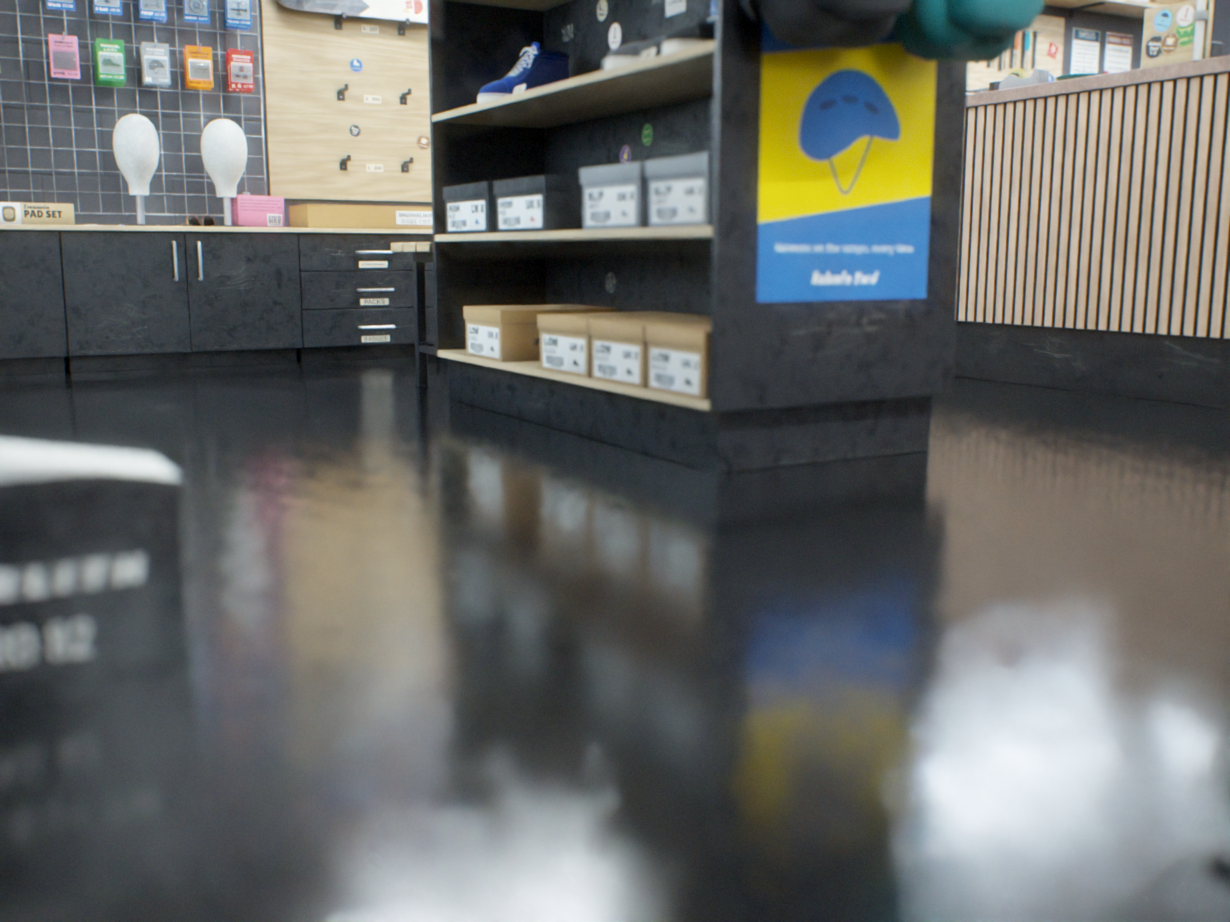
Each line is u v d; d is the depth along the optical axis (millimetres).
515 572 1575
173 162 4543
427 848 845
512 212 2894
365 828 875
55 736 1040
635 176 2395
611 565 1611
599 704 1115
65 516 1105
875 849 845
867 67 2278
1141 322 3436
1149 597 1465
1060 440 2695
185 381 3893
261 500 2029
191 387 3721
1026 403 3358
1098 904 774
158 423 2939
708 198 2189
